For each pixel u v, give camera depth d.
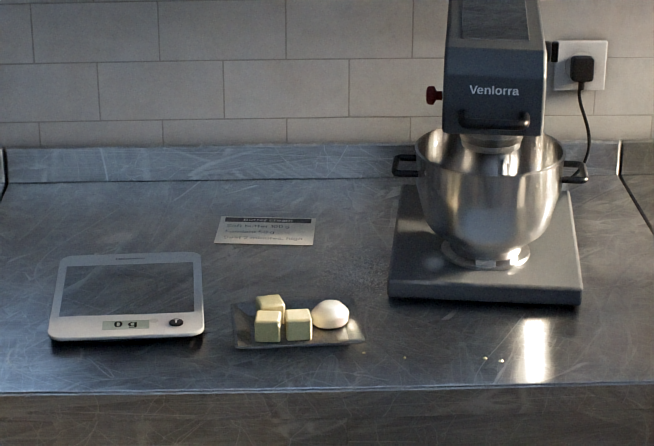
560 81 2.322
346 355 1.827
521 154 2.058
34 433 1.809
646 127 2.375
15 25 2.268
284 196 2.304
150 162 2.349
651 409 1.784
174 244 2.136
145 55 2.296
